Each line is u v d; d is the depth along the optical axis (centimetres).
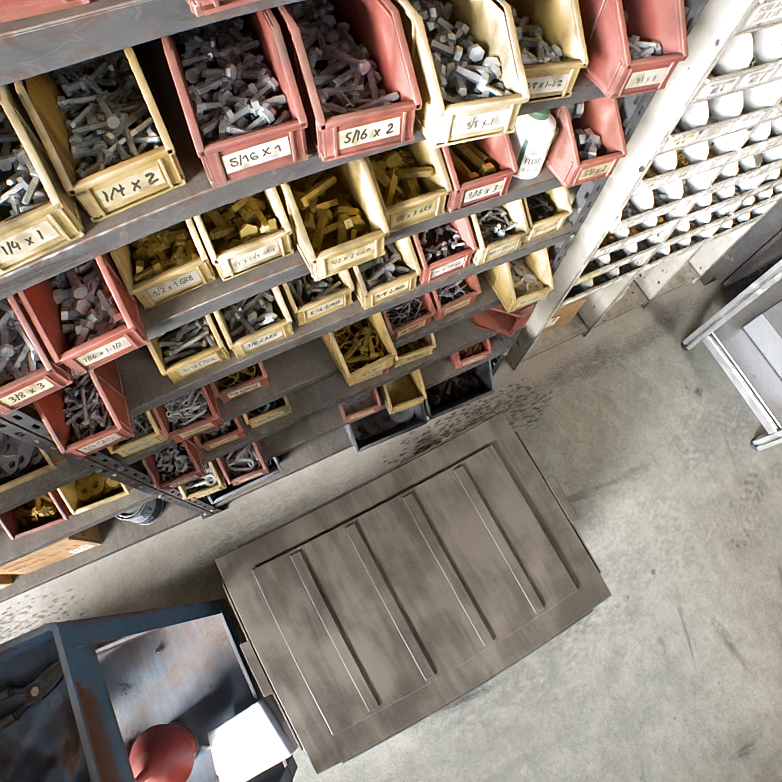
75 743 49.1
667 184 83.9
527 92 39.3
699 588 131.3
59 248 36.8
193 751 92.7
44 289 47.0
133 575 127.0
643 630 126.6
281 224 52.3
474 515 102.0
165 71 46.2
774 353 141.9
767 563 134.5
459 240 74.3
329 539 98.9
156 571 128.0
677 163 84.6
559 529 101.9
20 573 115.8
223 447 95.8
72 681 45.8
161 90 44.9
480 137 42.9
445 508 102.3
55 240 36.0
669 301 170.4
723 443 149.6
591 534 137.2
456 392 140.0
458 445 108.3
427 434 147.1
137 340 49.2
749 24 52.1
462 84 39.7
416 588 95.8
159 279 48.7
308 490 139.2
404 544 99.1
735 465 146.7
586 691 120.1
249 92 38.4
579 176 60.6
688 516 139.8
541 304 124.4
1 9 22.5
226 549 131.6
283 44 34.3
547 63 41.8
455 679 89.6
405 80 38.0
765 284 121.0
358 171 50.5
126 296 49.5
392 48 37.8
